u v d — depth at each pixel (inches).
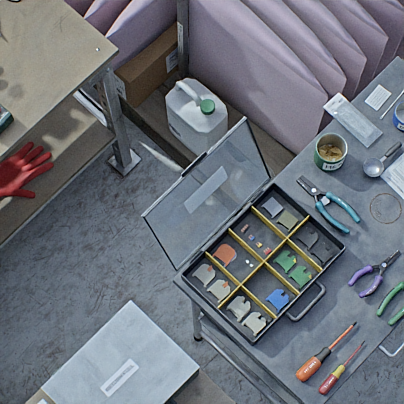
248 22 109.01
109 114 116.72
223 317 94.79
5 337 125.51
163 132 128.69
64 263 128.80
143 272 128.33
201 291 96.54
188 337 125.42
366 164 100.64
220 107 120.05
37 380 123.62
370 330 95.22
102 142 121.65
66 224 130.59
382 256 97.72
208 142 122.41
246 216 99.05
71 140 121.78
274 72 112.05
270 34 108.75
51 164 120.38
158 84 130.12
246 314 95.73
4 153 99.37
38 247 129.56
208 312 96.01
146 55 123.70
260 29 108.85
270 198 99.37
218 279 96.93
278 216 99.05
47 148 121.46
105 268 128.54
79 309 126.73
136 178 132.68
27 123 100.29
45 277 128.18
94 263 128.78
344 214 99.22
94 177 132.78
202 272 96.98
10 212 118.70
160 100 130.23
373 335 95.05
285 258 97.35
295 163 101.10
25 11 104.75
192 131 120.74
